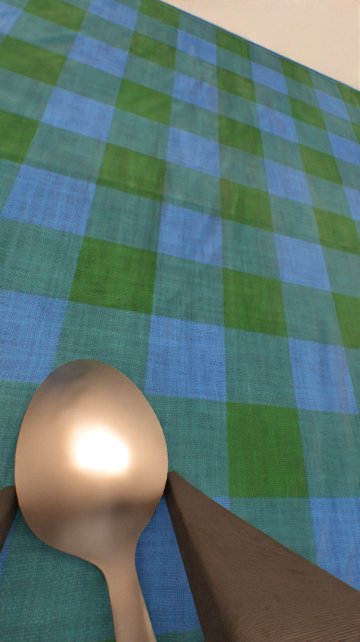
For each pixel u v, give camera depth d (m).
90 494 0.078
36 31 0.190
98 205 0.146
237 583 0.055
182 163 0.179
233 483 0.111
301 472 0.121
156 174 0.168
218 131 0.206
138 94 0.195
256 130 0.222
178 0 0.264
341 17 0.271
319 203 0.207
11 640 0.077
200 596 0.060
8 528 0.078
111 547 0.078
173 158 0.179
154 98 0.199
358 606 0.051
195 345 0.130
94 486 0.079
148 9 0.251
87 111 0.173
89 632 0.082
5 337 0.107
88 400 0.092
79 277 0.127
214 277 0.150
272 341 0.144
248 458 0.116
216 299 0.144
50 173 0.145
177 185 0.170
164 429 0.111
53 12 0.205
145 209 0.155
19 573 0.083
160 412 0.113
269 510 0.111
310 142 0.240
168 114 0.196
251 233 0.172
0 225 0.125
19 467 0.082
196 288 0.143
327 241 0.192
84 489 0.079
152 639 0.075
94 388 0.096
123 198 0.153
